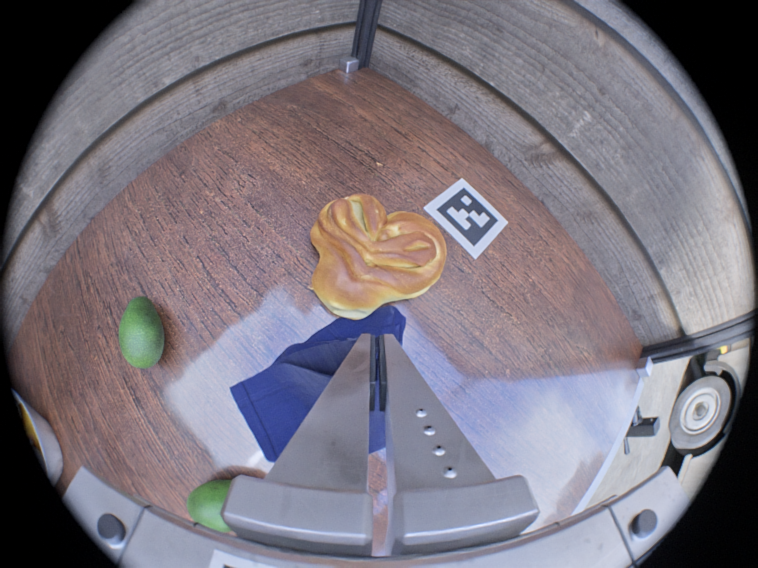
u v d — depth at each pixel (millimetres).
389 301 296
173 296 269
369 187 355
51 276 223
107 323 238
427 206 361
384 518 236
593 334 353
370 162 369
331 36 354
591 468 284
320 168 352
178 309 266
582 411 311
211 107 325
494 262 353
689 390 1079
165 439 218
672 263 249
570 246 396
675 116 132
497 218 378
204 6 158
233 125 357
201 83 272
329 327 289
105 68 122
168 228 290
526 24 204
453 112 418
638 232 284
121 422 207
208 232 299
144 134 260
